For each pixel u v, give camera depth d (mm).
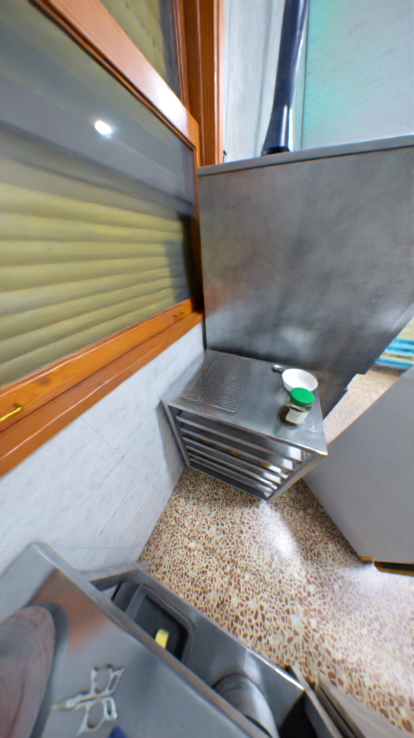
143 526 841
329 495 966
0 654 236
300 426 537
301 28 705
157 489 892
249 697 456
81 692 219
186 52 506
